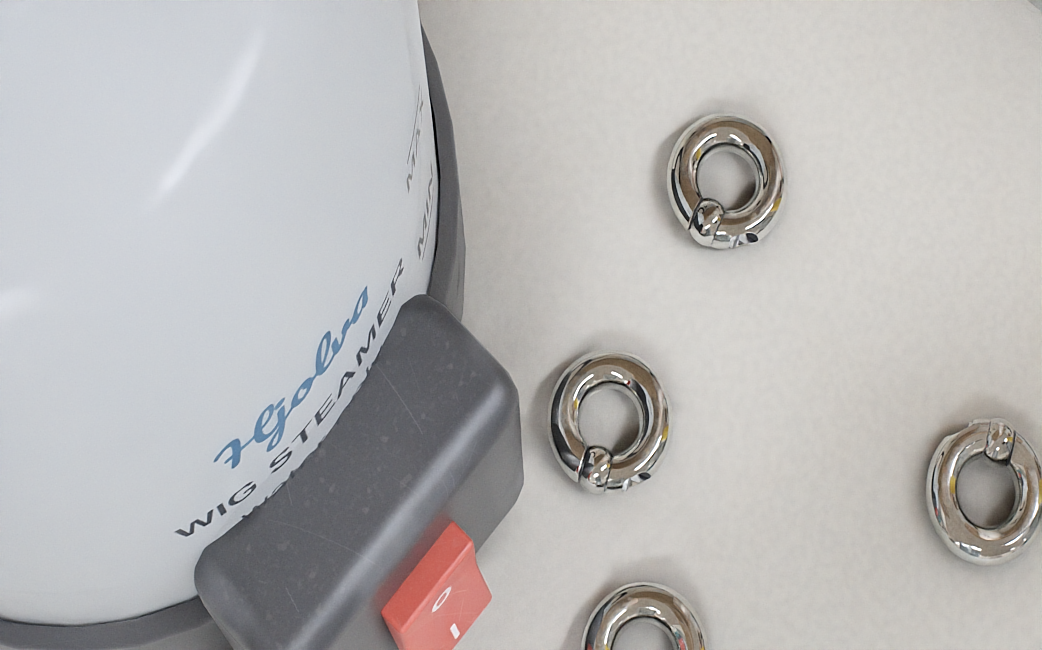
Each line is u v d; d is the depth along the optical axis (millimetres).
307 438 360
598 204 447
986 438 424
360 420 371
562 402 428
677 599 417
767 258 443
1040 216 445
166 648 397
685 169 441
